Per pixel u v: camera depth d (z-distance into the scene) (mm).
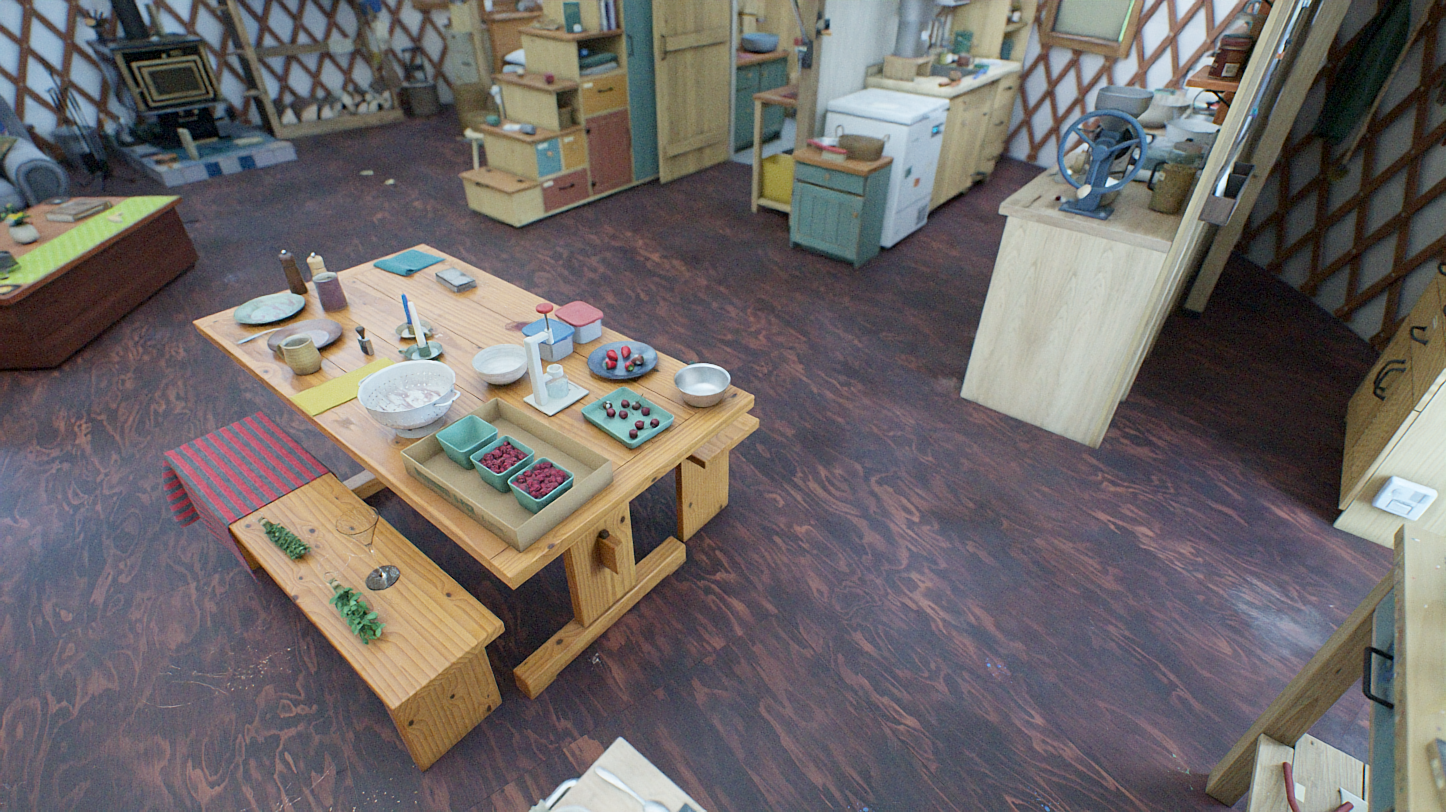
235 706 1891
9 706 1885
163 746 1800
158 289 3928
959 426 2956
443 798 1702
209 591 2207
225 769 1753
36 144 5214
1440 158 3256
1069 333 2692
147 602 2170
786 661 2022
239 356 1963
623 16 4707
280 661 2005
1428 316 2478
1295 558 2367
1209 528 2479
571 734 1837
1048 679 1983
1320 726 1876
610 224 4806
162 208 3864
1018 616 2160
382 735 1829
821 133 4442
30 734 1822
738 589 2235
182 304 3784
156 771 1748
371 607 1624
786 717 1882
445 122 7031
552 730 1845
